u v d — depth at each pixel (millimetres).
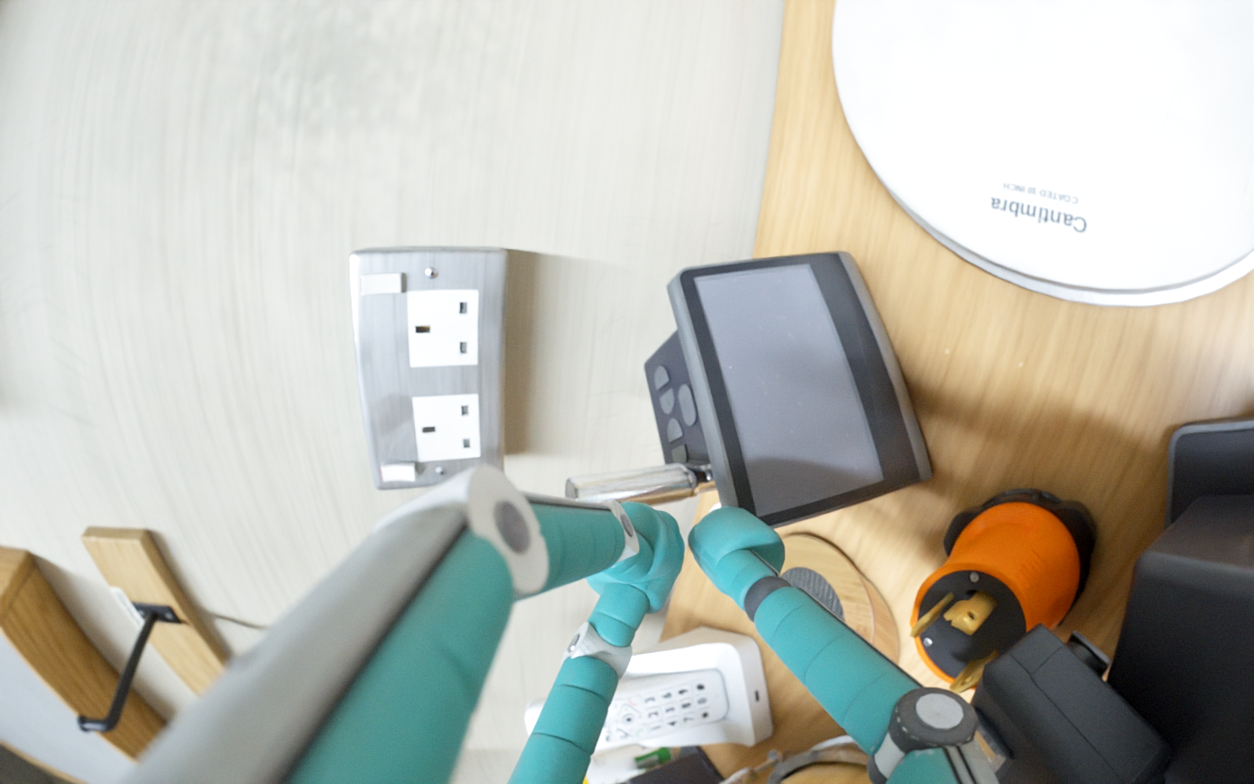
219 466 209
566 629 421
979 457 152
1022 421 132
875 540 208
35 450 106
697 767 350
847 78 168
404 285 193
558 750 64
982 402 151
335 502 261
